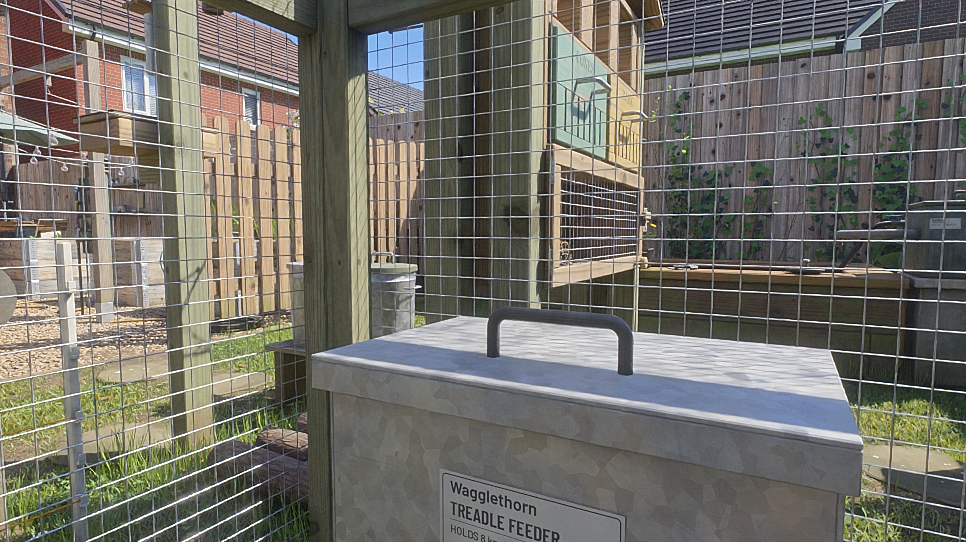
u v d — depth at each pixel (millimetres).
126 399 2092
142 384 2273
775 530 274
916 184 3439
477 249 875
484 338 474
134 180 7629
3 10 9560
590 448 320
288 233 3604
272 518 1219
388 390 375
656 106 4196
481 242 870
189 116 1454
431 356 405
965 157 3317
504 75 780
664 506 301
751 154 3893
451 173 836
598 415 300
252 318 3689
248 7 624
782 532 272
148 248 4589
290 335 3338
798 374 356
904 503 1268
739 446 265
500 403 331
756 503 277
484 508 359
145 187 7720
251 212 3349
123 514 1240
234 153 6706
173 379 1496
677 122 4122
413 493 389
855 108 3573
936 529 1179
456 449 368
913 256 2395
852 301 2377
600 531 320
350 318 714
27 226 7807
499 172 795
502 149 790
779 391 318
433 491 380
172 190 1436
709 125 4017
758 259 3914
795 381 339
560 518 332
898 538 1155
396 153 5477
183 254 1455
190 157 1461
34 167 9365
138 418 1851
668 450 283
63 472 1445
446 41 824
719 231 4034
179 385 1483
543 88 801
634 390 319
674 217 3967
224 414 1925
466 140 842
